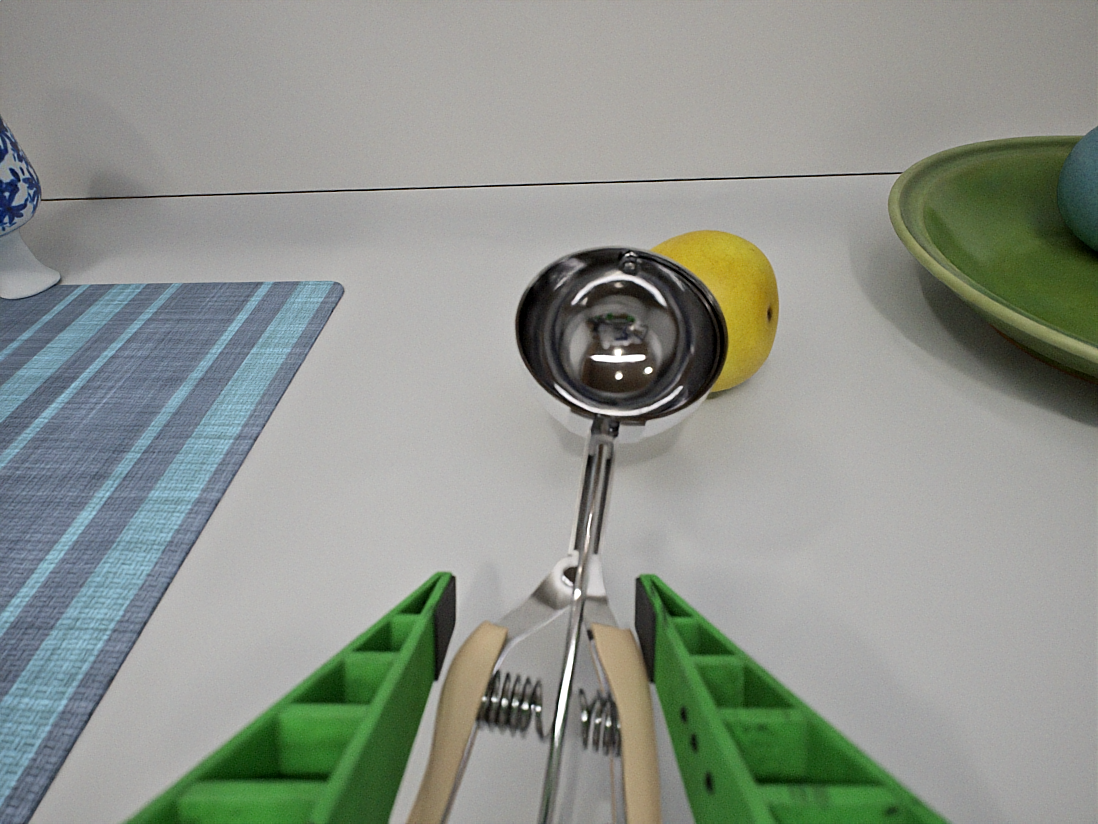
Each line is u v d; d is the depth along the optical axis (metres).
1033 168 0.303
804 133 0.372
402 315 0.303
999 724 0.149
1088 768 0.141
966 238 0.282
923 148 0.373
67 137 0.411
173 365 0.281
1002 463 0.209
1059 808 0.136
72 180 0.435
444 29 0.345
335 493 0.219
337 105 0.381
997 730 0.149
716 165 0.391
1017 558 0.182
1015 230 0.292
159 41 0.361
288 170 0.417
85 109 0.396
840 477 0.209
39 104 0.395
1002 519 0.193
